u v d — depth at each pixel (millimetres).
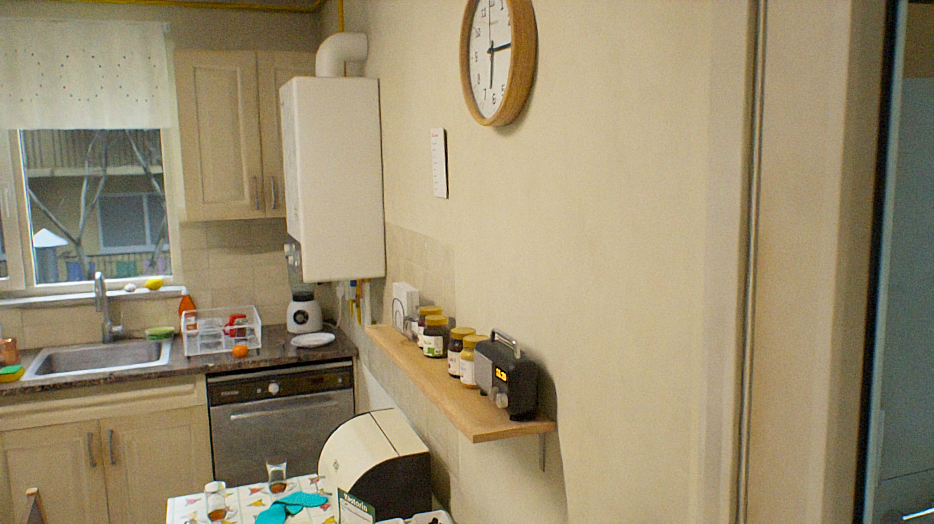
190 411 2977
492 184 1598
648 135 1039
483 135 1627
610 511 1217
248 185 3173
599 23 1140
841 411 766
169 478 2985
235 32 3378
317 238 2463
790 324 814
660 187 1021
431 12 1905
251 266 3548
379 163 2503
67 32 3030
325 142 2429
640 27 1038
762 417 867
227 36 3369
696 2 921
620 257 1131
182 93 3032
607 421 1205
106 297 3268
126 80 3121
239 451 3057
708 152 902
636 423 1122
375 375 2873
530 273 1446
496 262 1609
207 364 2954
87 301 3288
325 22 3337
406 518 1998
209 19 3333
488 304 1672
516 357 1390
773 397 847
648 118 1036
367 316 2622
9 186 3189
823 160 756
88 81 3070
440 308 1887
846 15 712
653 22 1009
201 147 3093
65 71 3063
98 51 3104
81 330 3323
